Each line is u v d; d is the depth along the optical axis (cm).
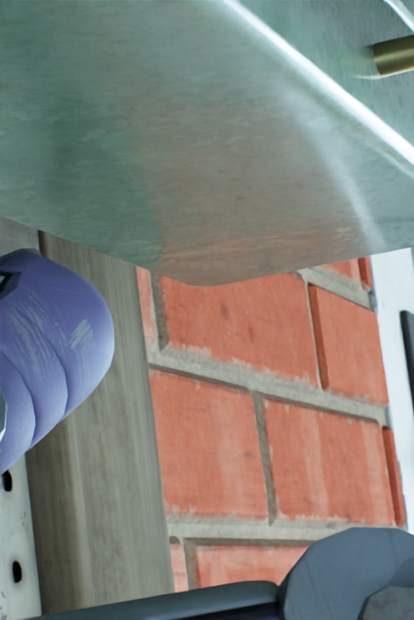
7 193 35.8
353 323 97.8
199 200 38.4
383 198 40.5
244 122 33.0
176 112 31.8
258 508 77.7
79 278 21.4
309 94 31.8
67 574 48.6
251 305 82.0
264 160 35.9
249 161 35.8
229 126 33.2
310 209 40.6
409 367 108.8
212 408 74.6
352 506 91.4
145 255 43.0
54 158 33.7
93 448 50.8
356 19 34.5
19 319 20.4
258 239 42.9
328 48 32.0
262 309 83.4
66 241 51.6
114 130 32.4
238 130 33.5
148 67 29.2
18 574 48.3
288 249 44.5
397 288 110.2
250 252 44.3
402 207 41.6
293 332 87.3
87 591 48.8
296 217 41.2
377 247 45.7
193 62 29.2
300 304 89.3
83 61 28.5
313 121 33.6
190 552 69.9
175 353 72.3
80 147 33.2
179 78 30.0
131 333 55.0
